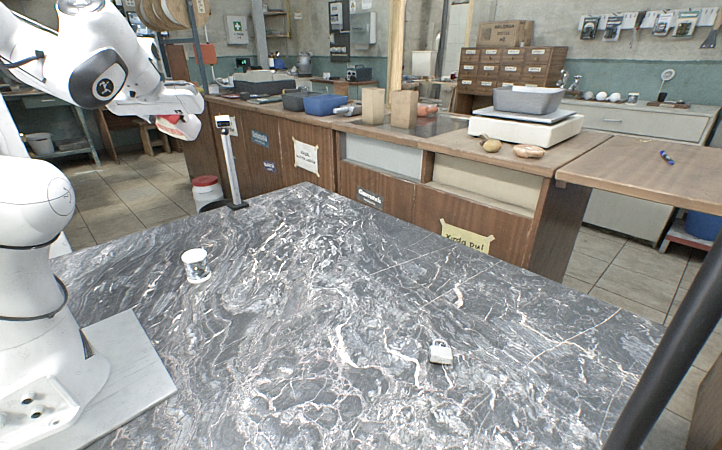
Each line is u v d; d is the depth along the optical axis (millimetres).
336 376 600
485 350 648
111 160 4389
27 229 410
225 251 975
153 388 573
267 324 715
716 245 189
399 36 3831
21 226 404
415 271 877
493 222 1213
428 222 1430
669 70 2258
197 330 702
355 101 2274
